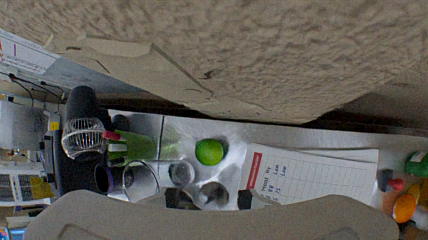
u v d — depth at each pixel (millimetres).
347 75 65
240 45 64
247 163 292
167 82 128
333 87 87
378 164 212
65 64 357
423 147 141
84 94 308
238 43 62
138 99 1044
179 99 200
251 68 86
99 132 302
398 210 130
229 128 338
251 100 166
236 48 67
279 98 141
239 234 60
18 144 495
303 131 288
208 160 291
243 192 123
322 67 66
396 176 180
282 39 53
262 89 122
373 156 208
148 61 85
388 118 522
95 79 552
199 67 94
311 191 244
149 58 81
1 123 326
